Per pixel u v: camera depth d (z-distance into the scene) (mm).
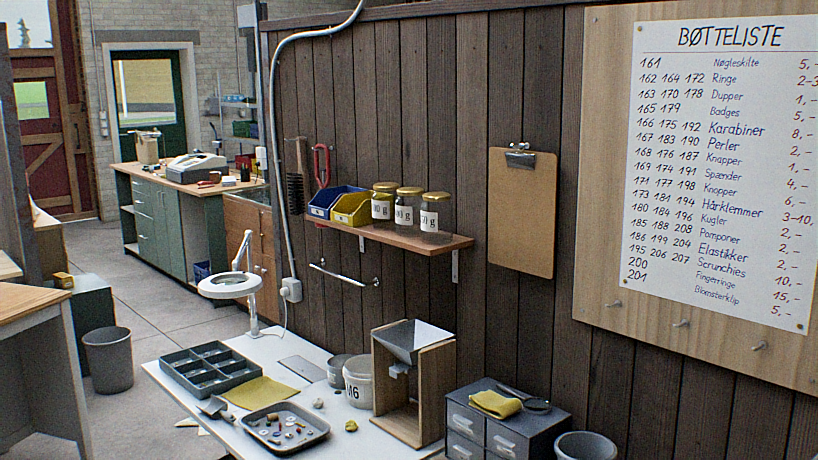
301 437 2041
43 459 3241
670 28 1379
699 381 1484
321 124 2445
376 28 2116
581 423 1764
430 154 2030
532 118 1715
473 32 1812
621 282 1579
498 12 1737
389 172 2192
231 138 8261
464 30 1836
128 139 8513
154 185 5773
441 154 1993
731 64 1297
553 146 1680
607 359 1665
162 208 5617
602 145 1555
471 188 1922
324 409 2215
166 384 2401
